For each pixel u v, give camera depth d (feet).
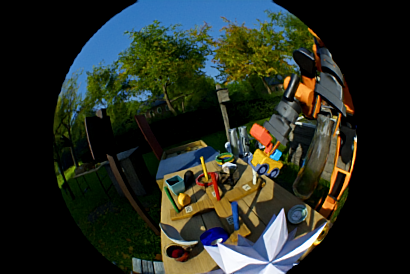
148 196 5.992
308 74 0.859
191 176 2.371
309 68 0.731
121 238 2.424
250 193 1.628
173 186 1.910
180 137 17.133
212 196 1.743
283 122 1.049
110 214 3.931
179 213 1.480
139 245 2.386
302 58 0.719
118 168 2.395
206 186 2.046
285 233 0.343
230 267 0.281
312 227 0.449
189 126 17.145
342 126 0.461
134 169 5.709
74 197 3.686
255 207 1.331
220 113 17.845
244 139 6.256
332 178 0.645
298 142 4.765
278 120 1.111
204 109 17.179
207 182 2.163
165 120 16.142
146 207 4.973
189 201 1.678
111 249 1.304
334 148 2.167
